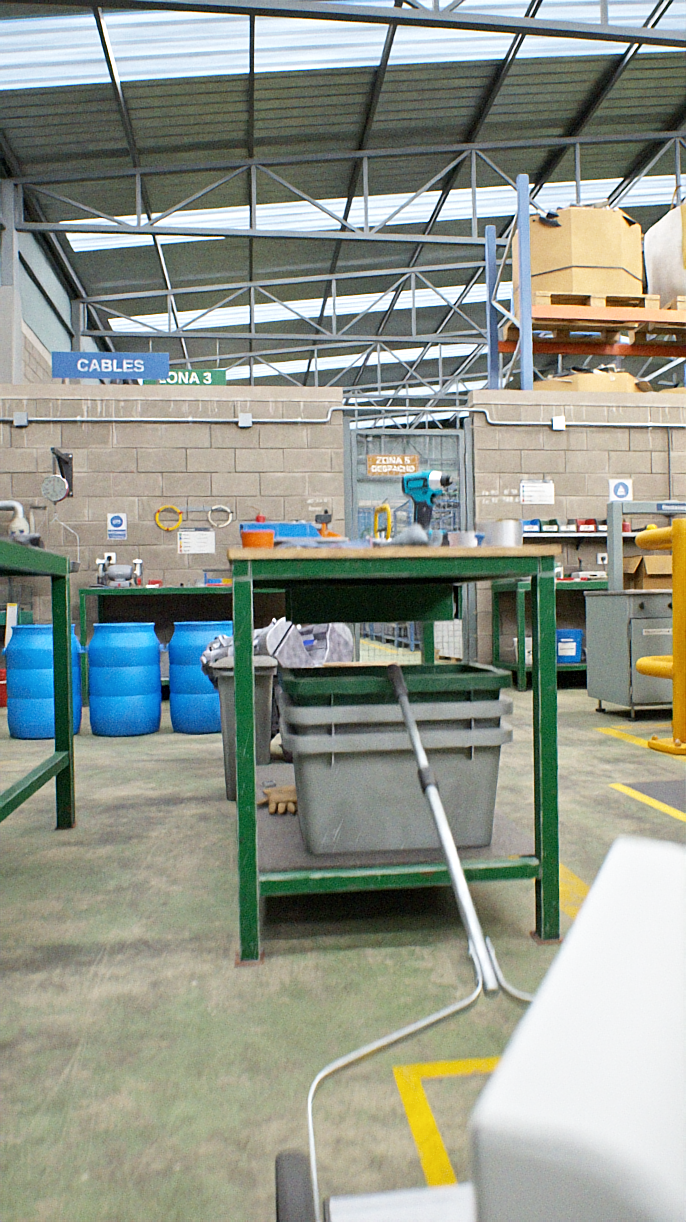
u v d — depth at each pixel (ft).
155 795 9.891
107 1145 3.407
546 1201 0.966
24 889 6.606
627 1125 0.992
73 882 6.766
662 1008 1.305
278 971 5.056
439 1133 3.458
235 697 5.161
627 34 22.330
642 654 14.998
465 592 22.757
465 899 3.703
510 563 5.372
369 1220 2.492
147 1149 3.380
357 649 22.401
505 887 6.483
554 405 22.922
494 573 5.360
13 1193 3.118
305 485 22.082
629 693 15.033
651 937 1.562
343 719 5.456
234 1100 3.720
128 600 21.537
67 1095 3.769
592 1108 1.013
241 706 5.166
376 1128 3.501
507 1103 1.036
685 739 12.104
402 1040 3.123
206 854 7.494
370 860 5.469
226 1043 4.218
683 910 1.730
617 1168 0.934
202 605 21.767
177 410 21.669
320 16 21.490
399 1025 4.374
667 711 16.443
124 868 7.119
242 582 5.164
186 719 14.604
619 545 15.806
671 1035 1.238
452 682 5.553
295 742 5.455
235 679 5.161
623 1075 1.094
